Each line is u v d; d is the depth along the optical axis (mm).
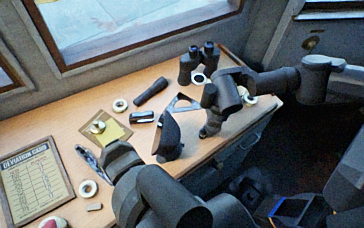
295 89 750
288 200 975
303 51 1375
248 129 975
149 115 926
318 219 799
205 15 1082
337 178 501
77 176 840
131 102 1011
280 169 1851
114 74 1051
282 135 2006
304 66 688
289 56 1396
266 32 1330
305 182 1808
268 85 700
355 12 1195
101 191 818
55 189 809
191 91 1057
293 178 1819
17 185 809
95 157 879
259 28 1302
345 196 479
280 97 1892
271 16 1245
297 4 1113
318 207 882
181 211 186
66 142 903
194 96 1044
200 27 1081
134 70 1094
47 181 821
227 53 1168
